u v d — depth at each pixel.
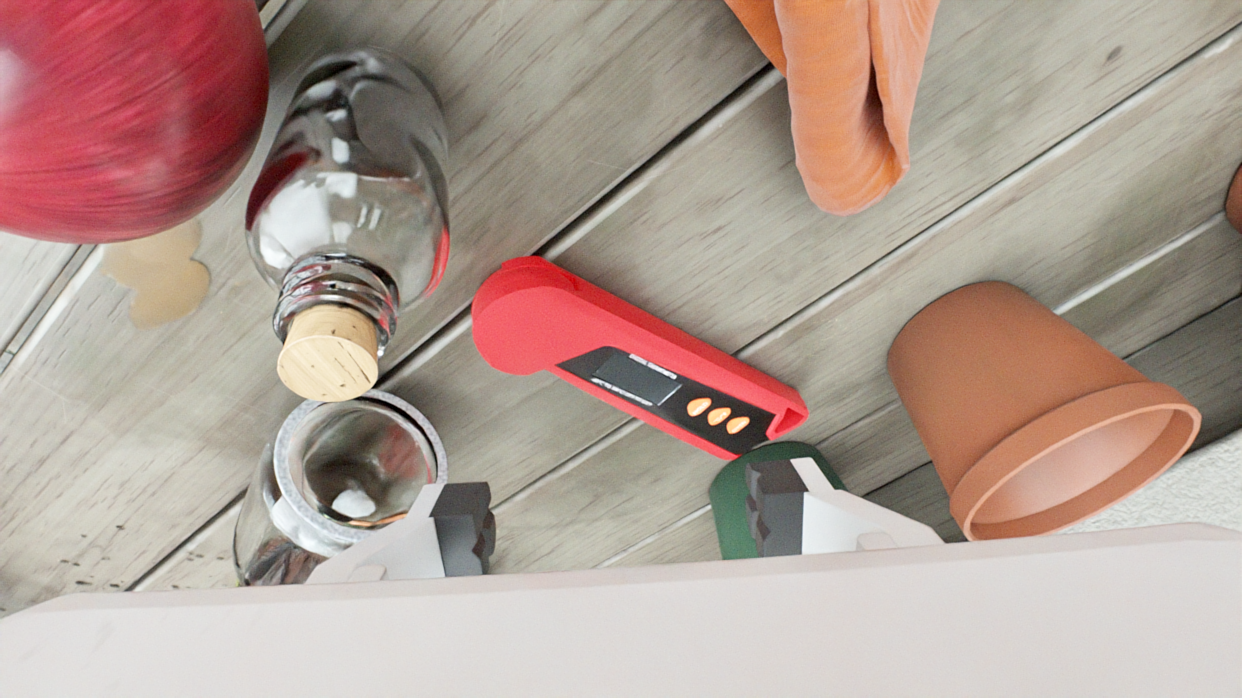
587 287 0.215
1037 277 0.266
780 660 0.070
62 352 0.201
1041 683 0.063
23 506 0.251
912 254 0.242
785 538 0.125
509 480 0.301
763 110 0.187
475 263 0.207
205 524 0.291
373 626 0.082
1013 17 0.179
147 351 0.207
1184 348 0.311
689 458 0.316
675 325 0.246
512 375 0.249
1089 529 0.286
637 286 0.228
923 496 0.360
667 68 0.172
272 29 0.148
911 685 0.065
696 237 0.217
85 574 0.293
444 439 0.270
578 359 0.225
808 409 0.305
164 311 0.197
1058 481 0.263
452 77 0.164
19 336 0.517
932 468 0.364
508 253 0.207
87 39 0.086
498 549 0.347
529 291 0.197
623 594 0.084
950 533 0.341
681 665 0.071
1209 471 0.267
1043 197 0.233
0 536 0.261
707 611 0.079
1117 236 0.257
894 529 0.104
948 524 0.344
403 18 0.151
